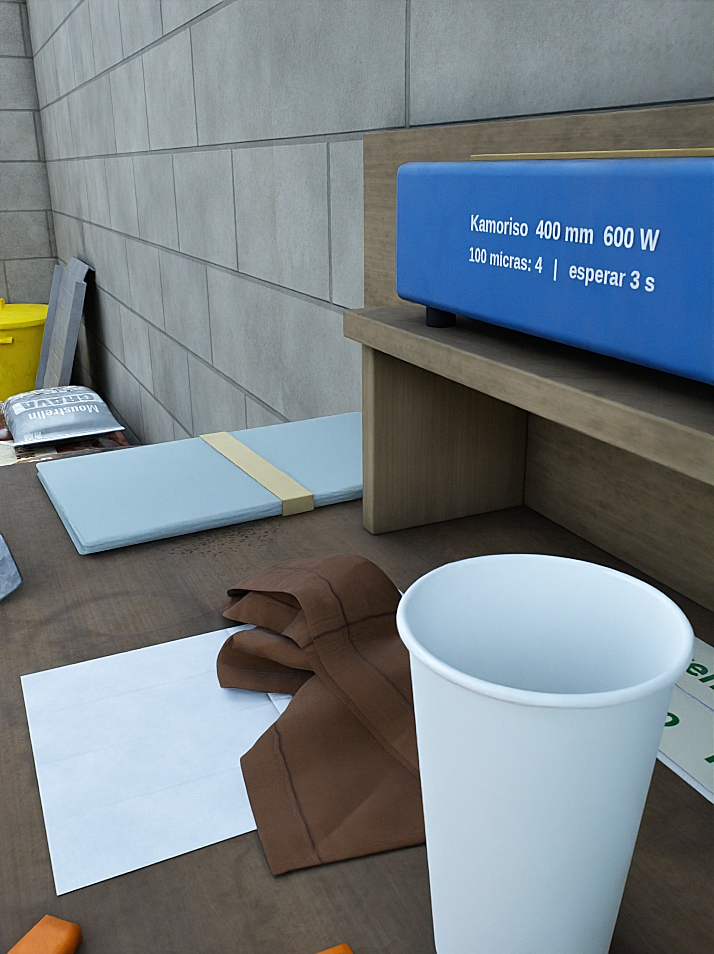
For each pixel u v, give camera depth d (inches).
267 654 18.15
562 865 9.87
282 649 17.95
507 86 27.16
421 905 12.83
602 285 15.23
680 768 15.65
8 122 138.82
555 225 16.12
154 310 81.36
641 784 9.92
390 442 24.95
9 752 16.27
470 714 9.38
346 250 40.01
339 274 41.15
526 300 17.33
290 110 43.62
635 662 11.29
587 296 15.63
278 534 25.87
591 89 23.77
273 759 15.40
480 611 12.04
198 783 15.38
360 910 12.76
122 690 18.14
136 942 12.25
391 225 33.29
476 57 28.43
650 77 21.78
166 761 15.96
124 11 74.03
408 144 31.17
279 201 46.98
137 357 93.16
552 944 10.43
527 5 25.69
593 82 23.65
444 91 30.48
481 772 9.61
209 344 64.94
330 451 31.68
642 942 12.20
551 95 25.32
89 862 13.65
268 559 24.22
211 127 56.25
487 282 18.50
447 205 19.50
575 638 11.99
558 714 8.94
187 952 12.09
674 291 13.72
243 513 26.56
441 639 11.74
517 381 17.02
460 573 11.74
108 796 15.08
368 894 13.04
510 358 17.93
